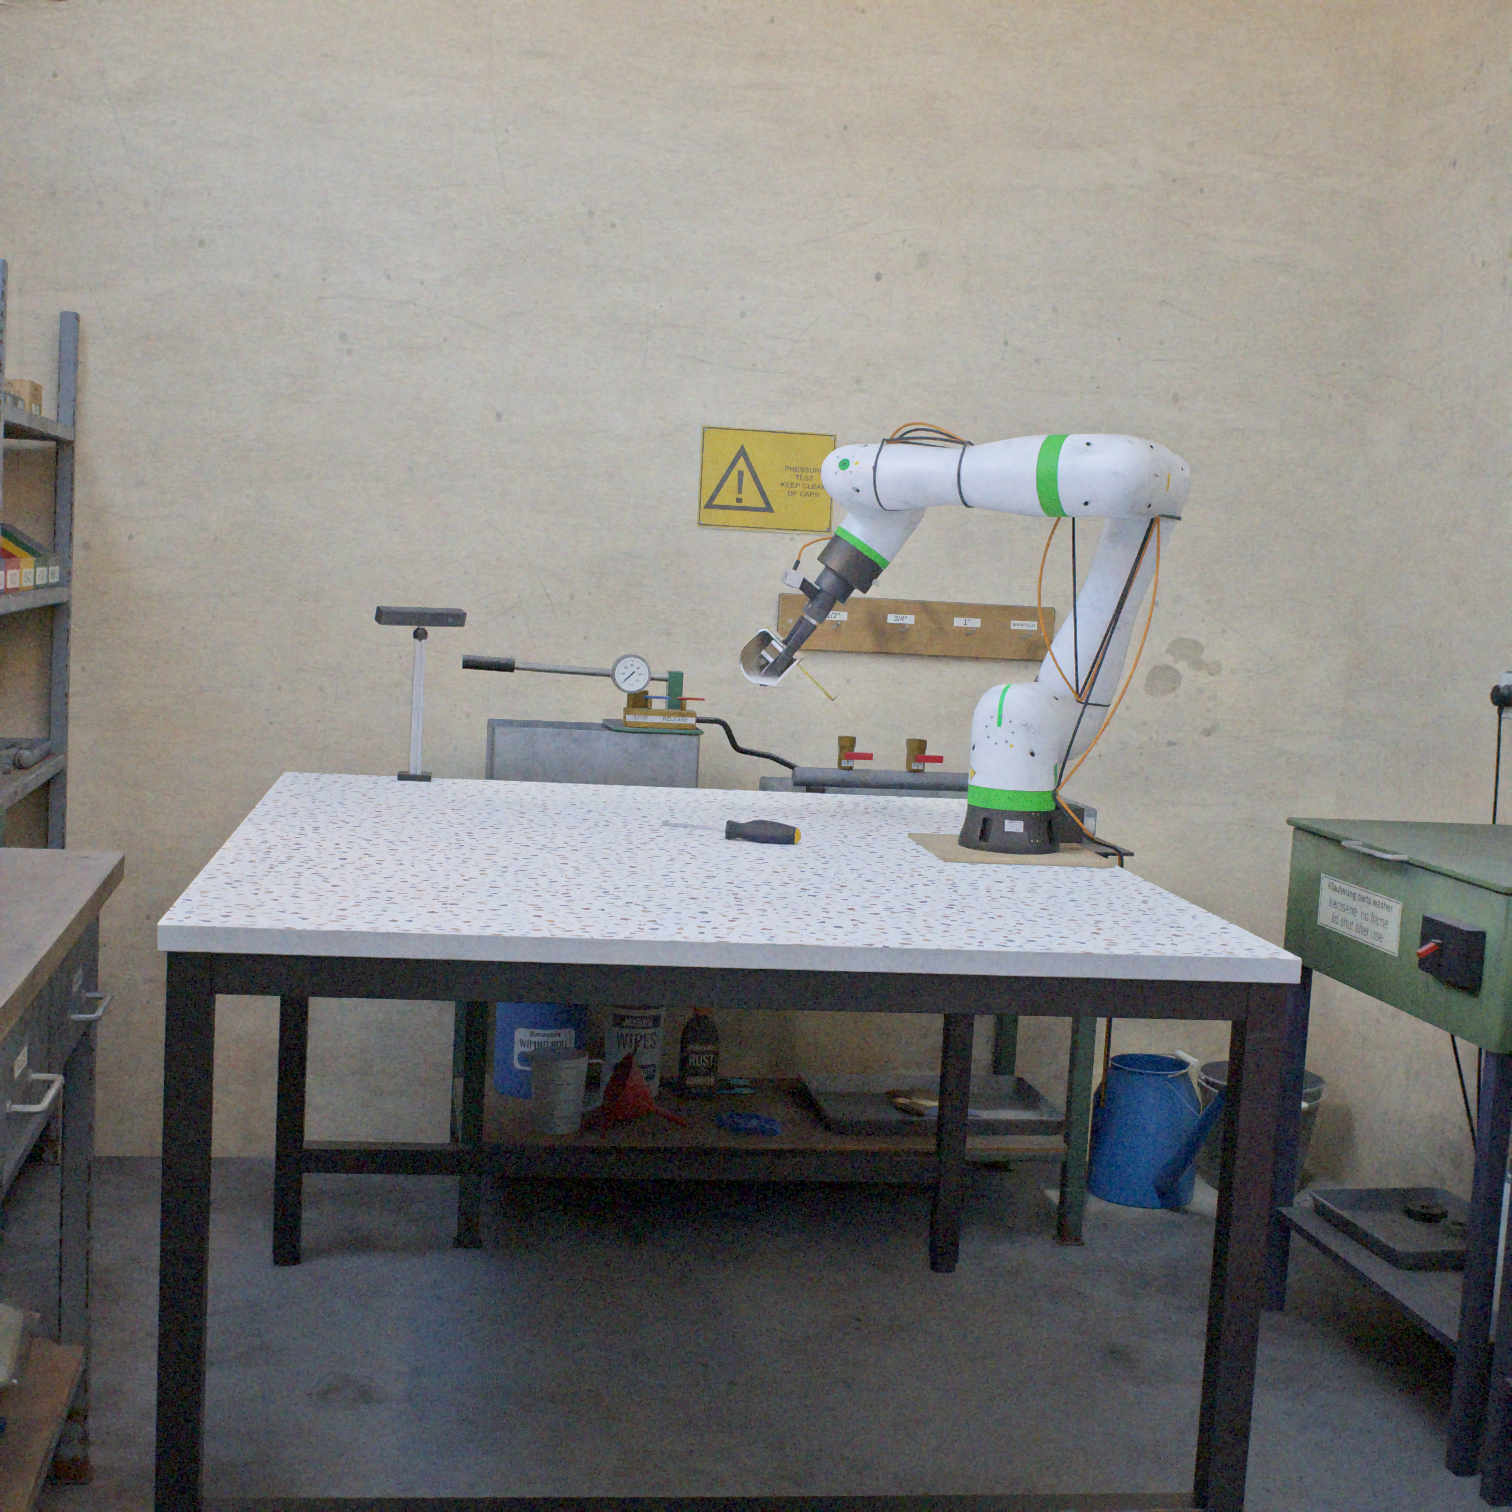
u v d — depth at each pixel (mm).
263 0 4234
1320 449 4721
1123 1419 3323
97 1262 3771
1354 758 4728
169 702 4342
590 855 2958
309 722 4396
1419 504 4470
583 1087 4076
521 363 4397
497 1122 4120
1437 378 4411
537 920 2420
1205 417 4667
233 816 4388
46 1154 4327
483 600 4433
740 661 3440
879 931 2472
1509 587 4097
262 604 4355
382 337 4342
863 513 3332
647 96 4385
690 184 4419
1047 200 4555
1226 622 4724
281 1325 3524
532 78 4341
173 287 4260
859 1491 3013
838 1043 4666
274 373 4312
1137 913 2709
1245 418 4683
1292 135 4636
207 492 4313
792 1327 3651
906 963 2378
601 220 4395
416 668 3743
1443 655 4345
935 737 4633
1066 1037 4757
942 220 4520
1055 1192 4537
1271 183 4639
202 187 4250
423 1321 3581
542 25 4334
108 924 4366
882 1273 3957
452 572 4416
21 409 3587
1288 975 2439
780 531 4523
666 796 3728
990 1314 3767
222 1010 4424
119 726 4329
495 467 4409
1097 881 2976
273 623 4362
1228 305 4650
